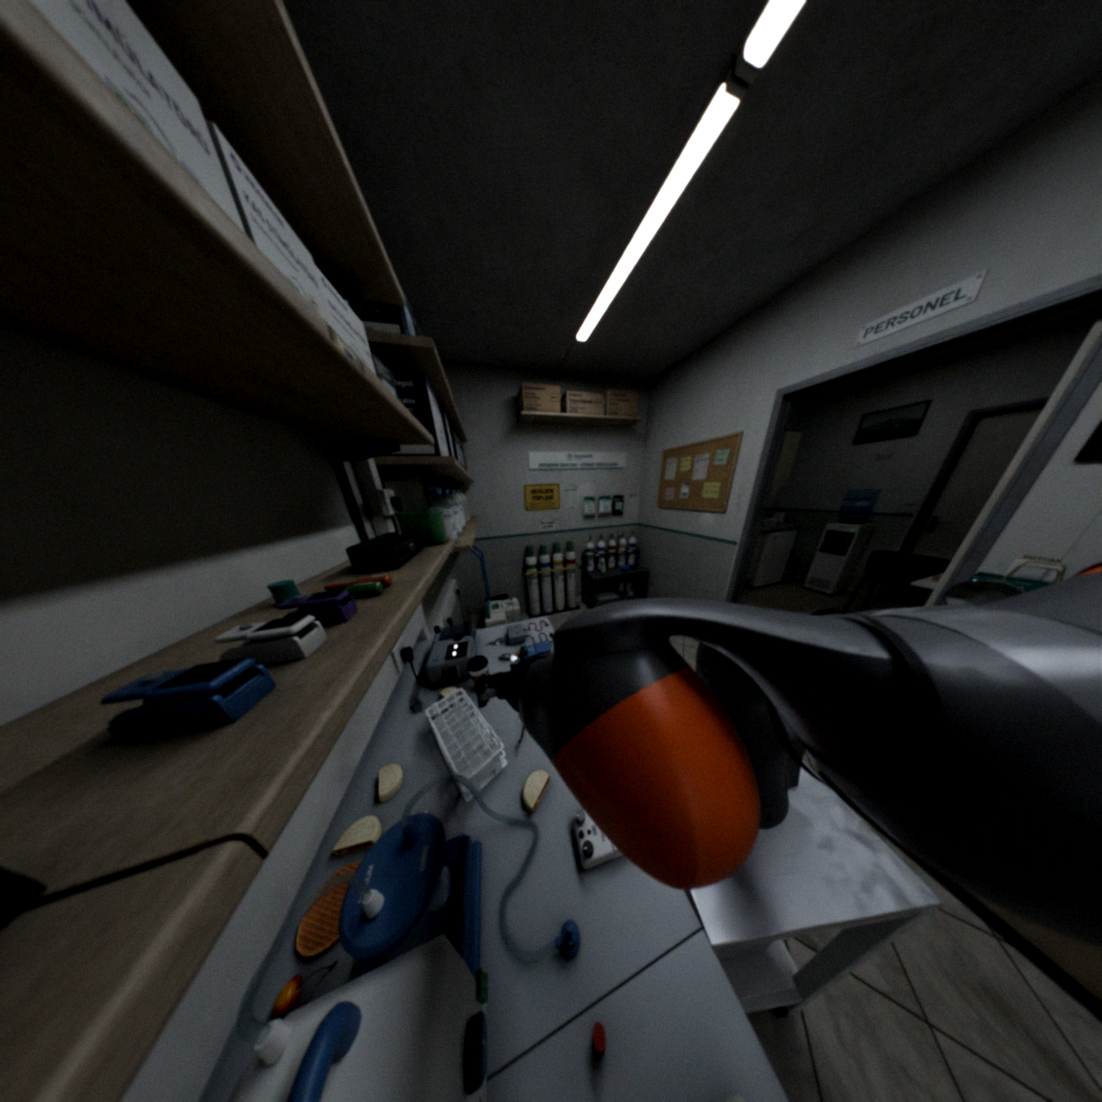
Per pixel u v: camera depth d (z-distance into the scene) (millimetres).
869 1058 616
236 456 382
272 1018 282
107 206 124
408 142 739
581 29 570
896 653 111
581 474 2630
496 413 2195
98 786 132
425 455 877
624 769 123
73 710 183
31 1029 70
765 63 628
